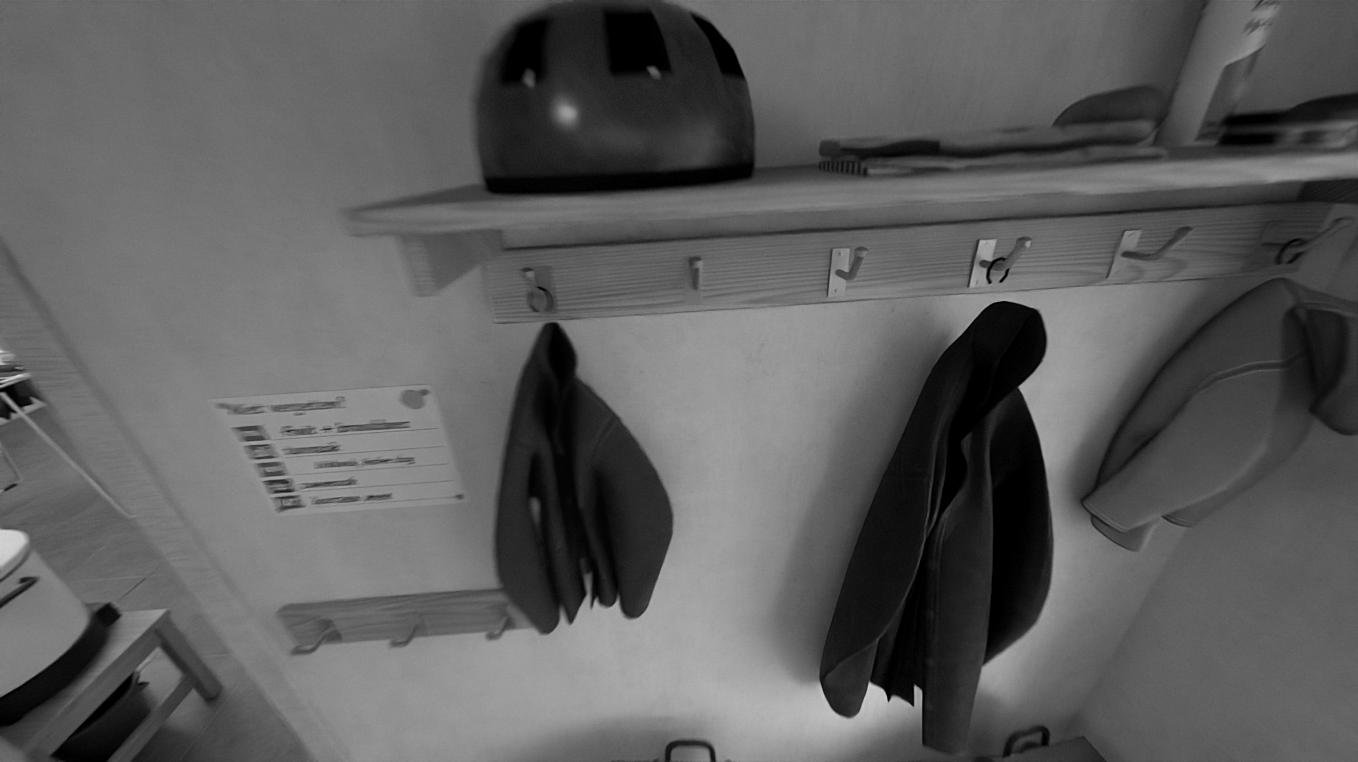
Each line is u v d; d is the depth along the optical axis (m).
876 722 1.050
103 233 0.523
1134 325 0.638
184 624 2.034
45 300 0.552
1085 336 0.642
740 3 0.459
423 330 0.592
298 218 0.526
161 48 0.453
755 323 0.610
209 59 0.458
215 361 0.596
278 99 0.476
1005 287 0.583
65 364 0.575
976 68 0.494
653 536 0.638
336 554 0.750
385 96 0.479
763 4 0.461
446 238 0.396
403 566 0.769
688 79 0.309
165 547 0.710
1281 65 0.507
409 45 0.461
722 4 0.459
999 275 0.576
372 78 0.472
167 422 0.631
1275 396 0.553
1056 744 0.898
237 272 0.549
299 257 0.545
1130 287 0.613
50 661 1.324
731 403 0.662
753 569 0.813
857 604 0.682
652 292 0.564
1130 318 0.633
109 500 2.585
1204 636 0.804
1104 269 0.579
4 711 1.256
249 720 1.666
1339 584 0.635
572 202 0.308
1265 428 0.563
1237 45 0.438
